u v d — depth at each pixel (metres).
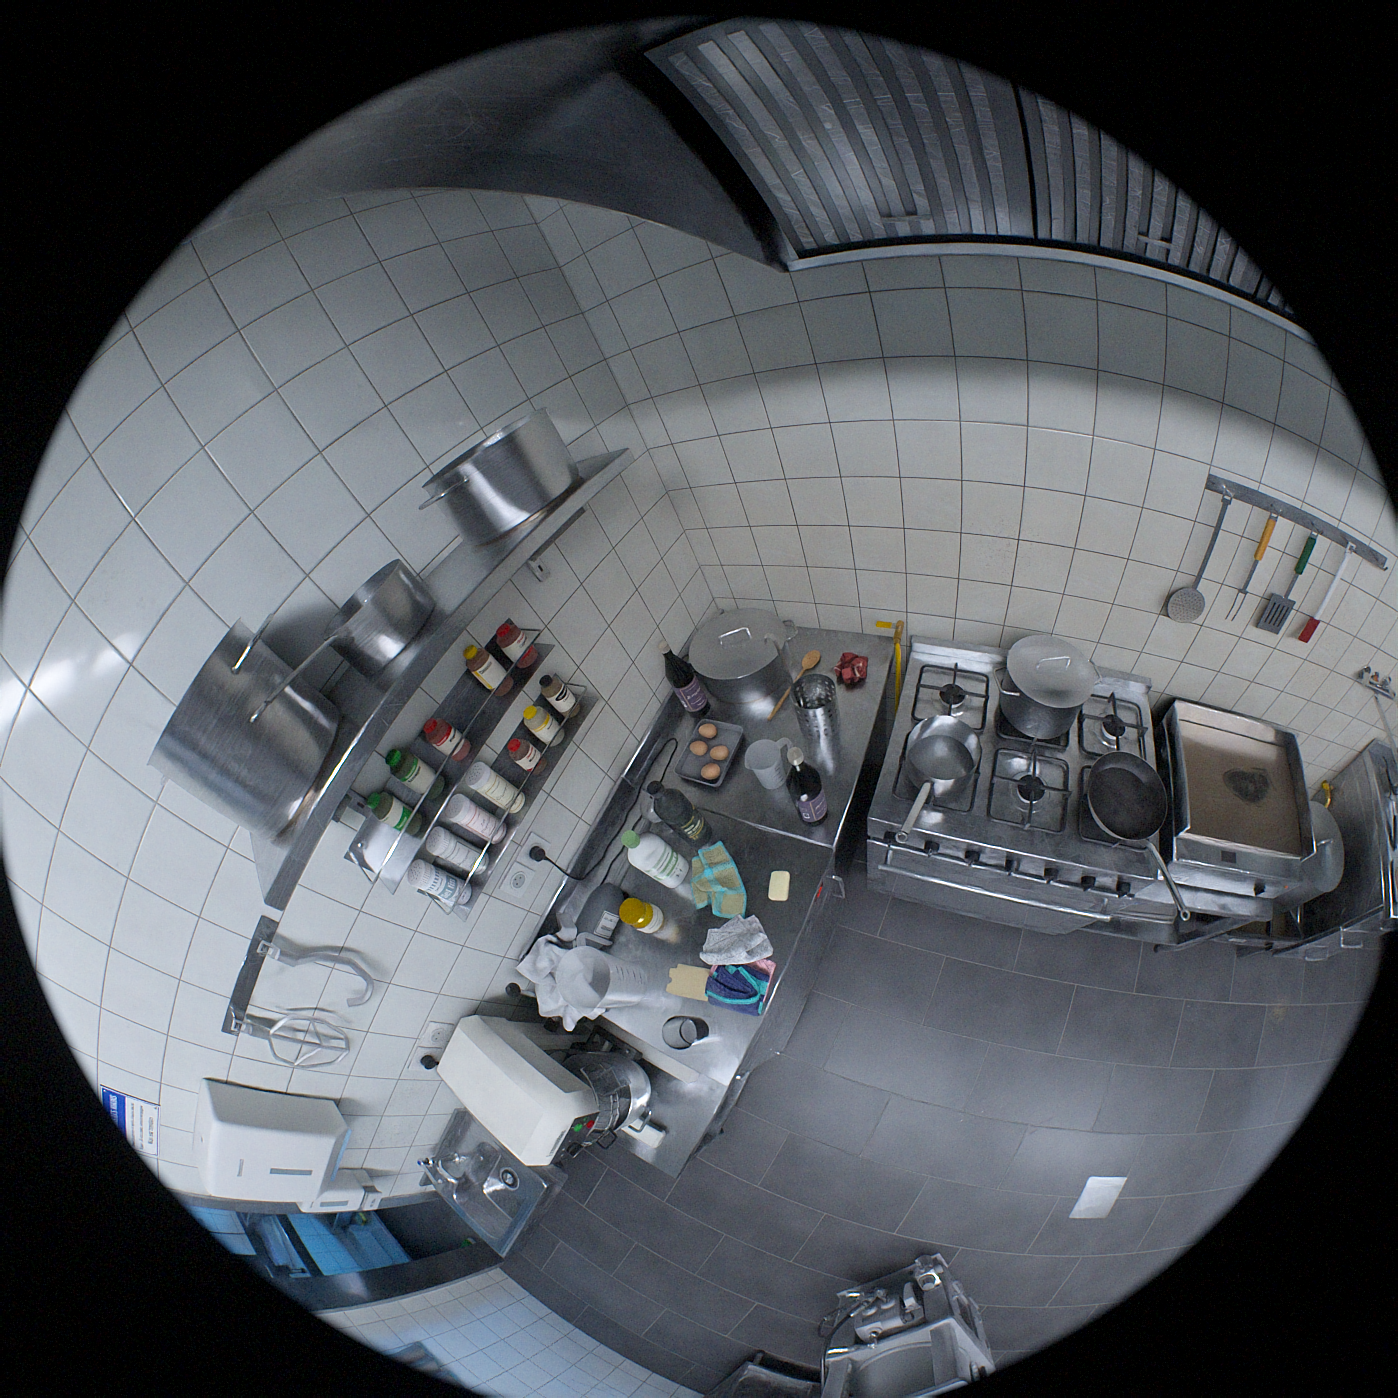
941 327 0.543
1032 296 0.392
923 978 1.419
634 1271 0.859
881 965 1.511
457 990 0.854
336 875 0.600
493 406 0.684
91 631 0.177
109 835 0.215
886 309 0.560
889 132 0.168
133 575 0.227
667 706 1.390
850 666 1.251
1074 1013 1.078
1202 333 0.215
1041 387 0.536
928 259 0.431
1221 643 0.650
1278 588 0.425
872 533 1.057
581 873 1.170
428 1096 0.749
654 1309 0.694
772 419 0.895
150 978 0.232
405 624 0.487
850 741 1.156
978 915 1.329
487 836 0.835
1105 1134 0.697
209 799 0.286
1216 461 0.383
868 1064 1.288
